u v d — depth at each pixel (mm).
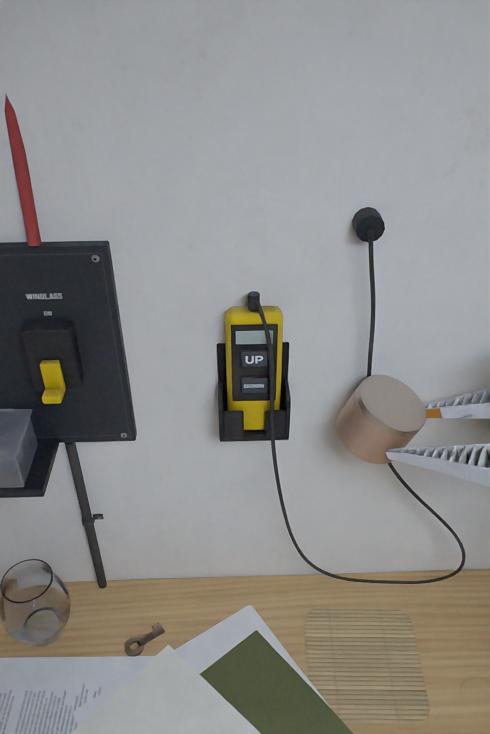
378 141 582
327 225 629
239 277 660
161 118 564
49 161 583
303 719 788
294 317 691
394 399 698
